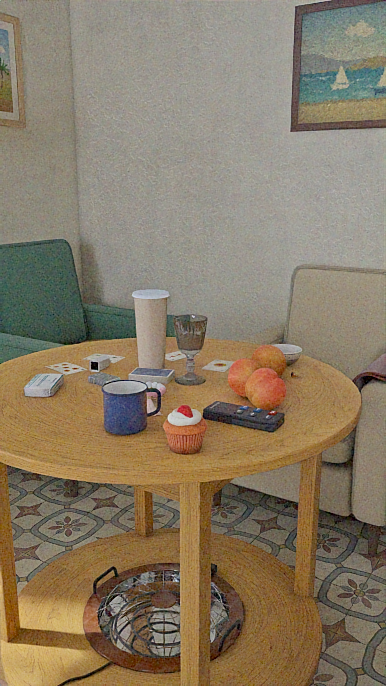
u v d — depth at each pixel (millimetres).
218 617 1623
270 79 2511
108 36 2886
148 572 1687
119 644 1542
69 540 2114
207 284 2888
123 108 2928
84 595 1638
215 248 2822
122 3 2807
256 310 2777
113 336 2931
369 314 2236
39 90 2885
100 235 3175
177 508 2324
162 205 2928
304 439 1110
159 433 1135
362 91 2322
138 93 2865
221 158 2707
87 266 3269
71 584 1683
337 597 1827
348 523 2226
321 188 2494
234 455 1044
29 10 2773
